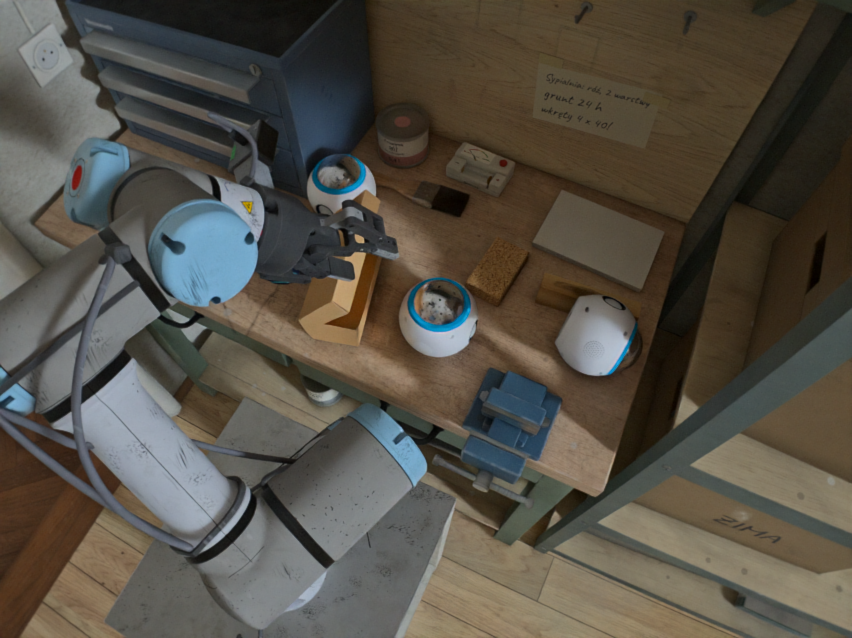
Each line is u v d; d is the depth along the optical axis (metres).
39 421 1.723
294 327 0.900
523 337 0.892
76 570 1.501
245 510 0.363
